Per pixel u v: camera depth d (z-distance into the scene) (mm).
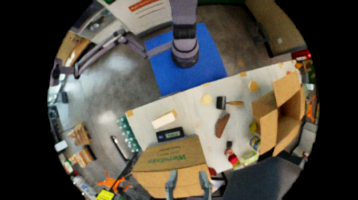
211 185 91
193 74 661
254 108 511
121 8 501
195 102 542
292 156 712
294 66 460
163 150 466
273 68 487
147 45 631
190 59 522
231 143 551
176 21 202
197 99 539
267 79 504
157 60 650
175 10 147
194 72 658
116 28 942
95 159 1653
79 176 2080
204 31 604
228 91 528
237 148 586
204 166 296
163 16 924
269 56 1225
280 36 728
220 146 583
